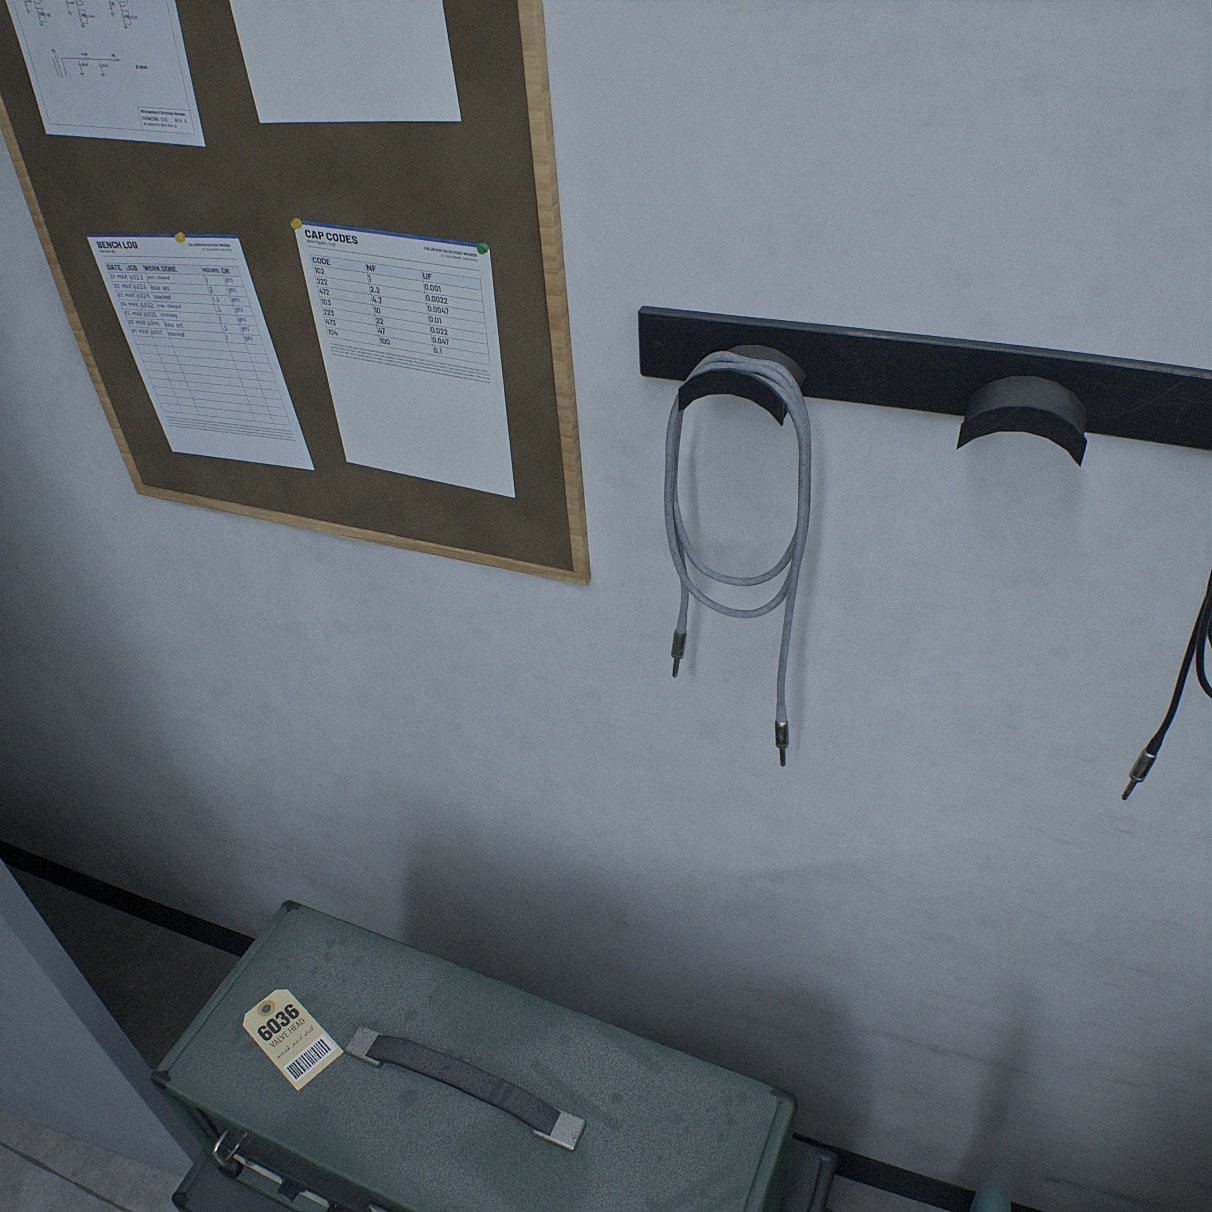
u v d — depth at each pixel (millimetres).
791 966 1373
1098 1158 1394
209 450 1145
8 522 1416
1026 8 623
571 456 957
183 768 1672
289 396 1048
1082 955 1145
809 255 774
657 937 1454
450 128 805
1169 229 671
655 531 995
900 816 1115
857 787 1112
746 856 1262
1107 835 1022
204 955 2095
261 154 883
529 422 955
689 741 1169
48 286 1098
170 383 1101
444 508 1066
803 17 676
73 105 921
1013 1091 1364
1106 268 702
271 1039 1041
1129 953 1115
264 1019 1058
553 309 867
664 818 1277
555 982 1652
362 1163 942
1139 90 627
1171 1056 1198
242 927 1994
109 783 1815
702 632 1055
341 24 782
